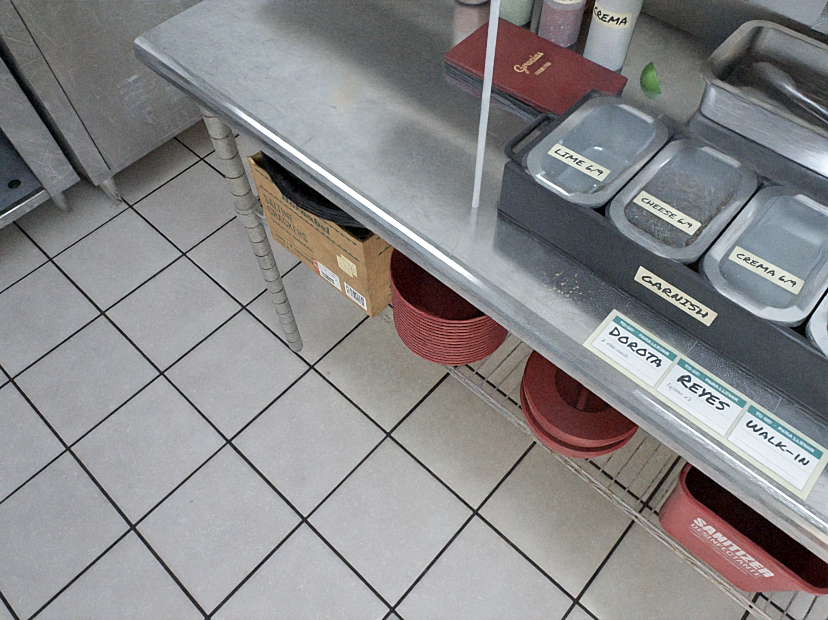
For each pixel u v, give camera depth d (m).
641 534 1.579
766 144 0.834
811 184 0.805
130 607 1.506
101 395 1.804
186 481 1.668
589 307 0.711
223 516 1.618
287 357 1.862
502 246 0.759
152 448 1.717
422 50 0.963
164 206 2.186
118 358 1.868
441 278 0.765
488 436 1.722
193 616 1.494
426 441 1.717
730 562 0.870
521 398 1.037
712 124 0.867
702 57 0.944
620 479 1.654
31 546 1.584
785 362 0.616
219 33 0.993
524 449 1.701
